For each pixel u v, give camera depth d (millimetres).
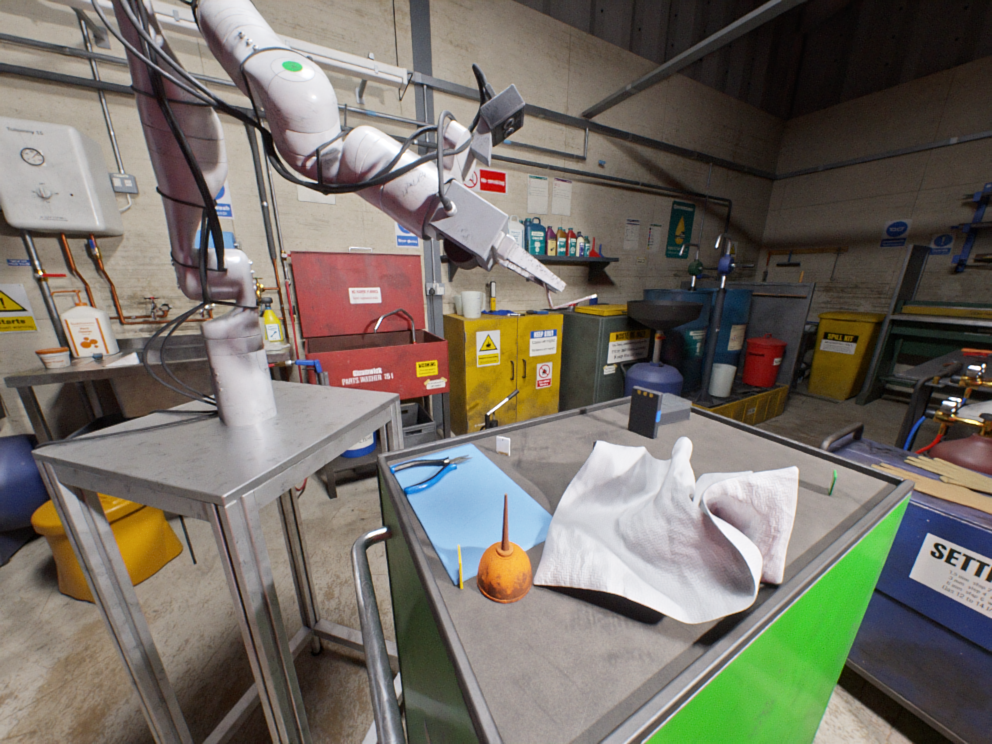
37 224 1495
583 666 269
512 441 635
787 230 4443
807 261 4305
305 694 1087
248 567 492
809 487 498
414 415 2626
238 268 607
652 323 2336
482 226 326
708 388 2761
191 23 1435
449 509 448
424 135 2363
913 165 3459
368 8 2059
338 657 1194
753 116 3987
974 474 978
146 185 1795
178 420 685
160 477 491
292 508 1047
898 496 459
